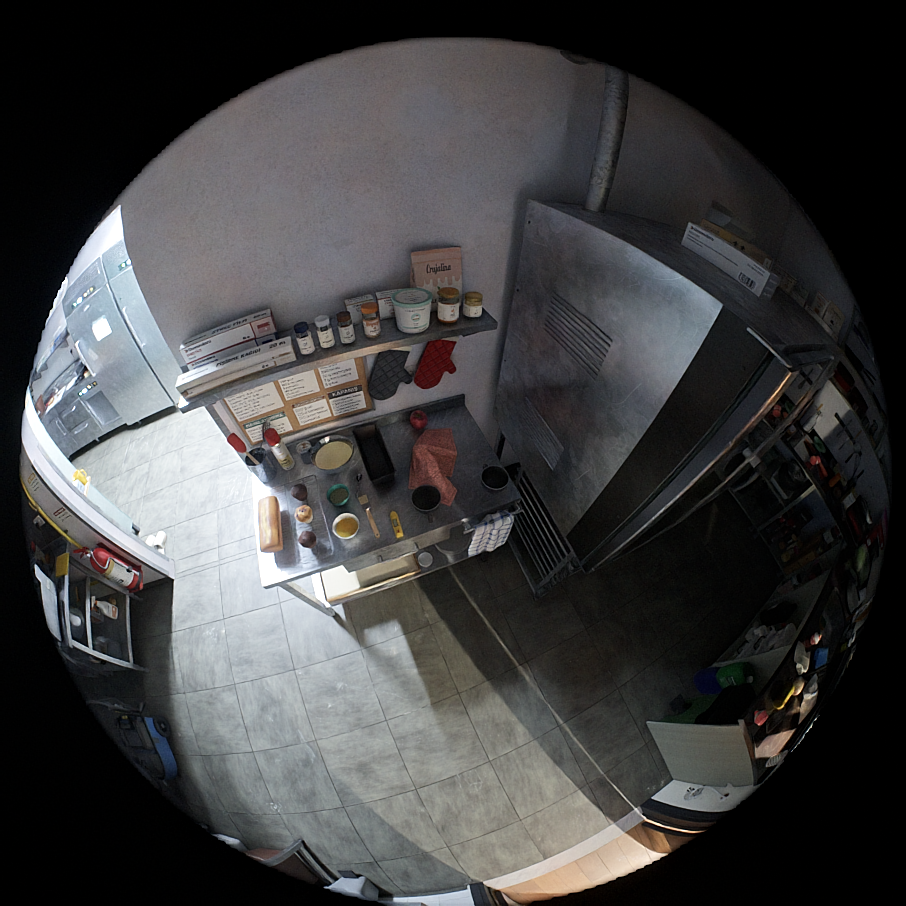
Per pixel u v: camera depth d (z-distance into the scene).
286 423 1.321
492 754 1.422
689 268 0.569
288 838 0.942
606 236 0.658
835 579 1.074
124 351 1.971
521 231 1.038
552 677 1.686
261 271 0.809
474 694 1.626
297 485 1.262
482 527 1.309
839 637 0.862
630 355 0.747
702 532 2.272
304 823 1.051
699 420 0.608
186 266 0.665
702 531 2.277
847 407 1.384
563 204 0.855
